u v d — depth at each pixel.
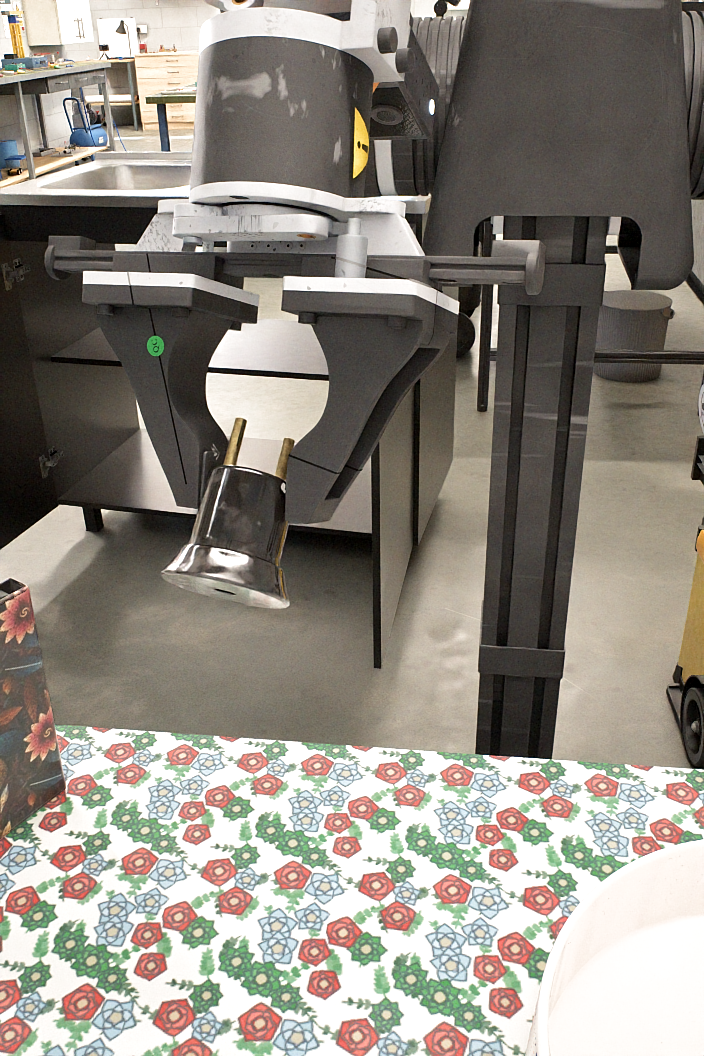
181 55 11.261
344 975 0.471
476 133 0.507
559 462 0.633
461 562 2.375
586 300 0.568
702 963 0.465
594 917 0.444
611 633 2.091
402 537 2.031
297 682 1.968
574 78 0.487
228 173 0.282
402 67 0.293
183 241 0.302
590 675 1.962
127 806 0.576
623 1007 0.446
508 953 0.479
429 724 1.841
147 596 2.274
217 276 0.308
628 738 1.790
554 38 0.480
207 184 0.287
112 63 12.074
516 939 0.486
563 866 0.527
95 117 9.095
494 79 0.493
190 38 11.822
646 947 0.473
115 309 0.317
